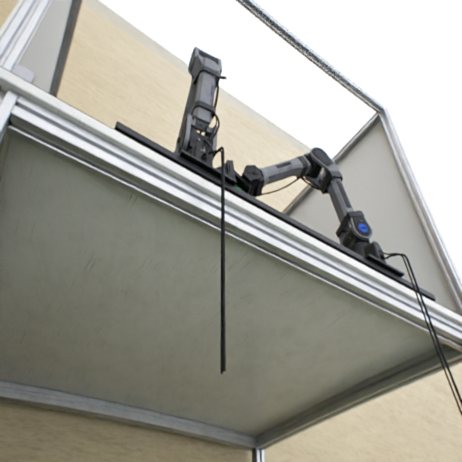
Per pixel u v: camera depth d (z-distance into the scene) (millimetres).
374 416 2480
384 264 1029
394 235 1519
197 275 960
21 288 992
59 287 991
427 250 1379
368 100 1733
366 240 1124
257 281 977
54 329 1134
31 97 632
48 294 1012
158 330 1146
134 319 1102
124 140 694
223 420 1663
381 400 2596
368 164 1769
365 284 955
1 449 1349
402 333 1149
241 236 806
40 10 740
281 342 1196
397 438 2501
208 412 1600
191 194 750
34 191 768
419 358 1231
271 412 1598
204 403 1535
